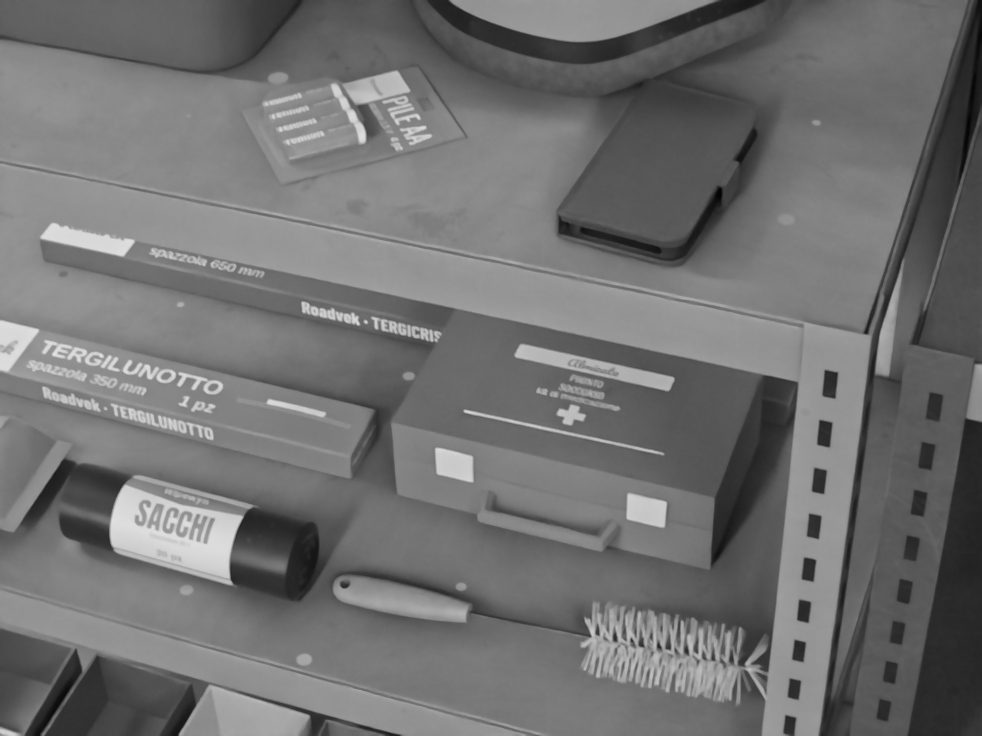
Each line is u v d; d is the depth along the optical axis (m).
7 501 1.619
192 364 1.778
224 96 1.328
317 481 1.670
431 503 1.649
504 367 1.647
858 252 1.195
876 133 1.281
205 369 1.733
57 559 1.614
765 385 1.701
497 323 1.686
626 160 1.232
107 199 1.273
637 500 1.562
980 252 1.193
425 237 1.215
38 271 1.877
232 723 1.992
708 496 1.538
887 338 1.728
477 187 1.249
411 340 1.788
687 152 1.236
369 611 1.568
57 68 1.359
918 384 1.145
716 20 1.292
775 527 1.619
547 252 1.202
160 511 1.569
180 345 1.796
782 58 1.344
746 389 1.621
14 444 1.644
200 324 1.816
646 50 1.292
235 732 2.001
